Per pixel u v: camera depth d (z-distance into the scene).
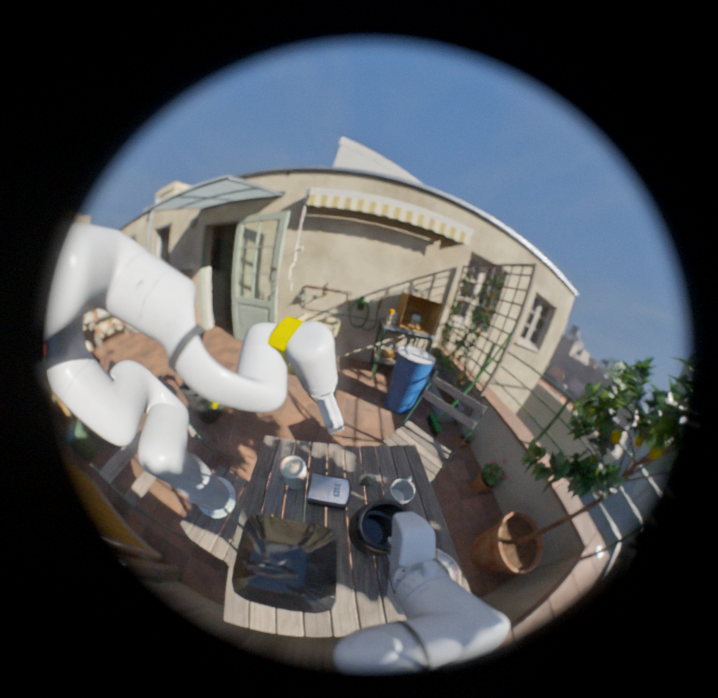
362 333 2.578
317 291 2.268
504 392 3.302
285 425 1.301
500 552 0.314
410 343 2.671
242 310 2.189
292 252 1.989
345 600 0.110
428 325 2.340
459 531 0.665
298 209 1.703
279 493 0.334
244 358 0.180
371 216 1.816
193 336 0.106
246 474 0.796
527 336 2.809
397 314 2.081
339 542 0.253
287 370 0.245
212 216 1.500
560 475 0.262
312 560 0.111
